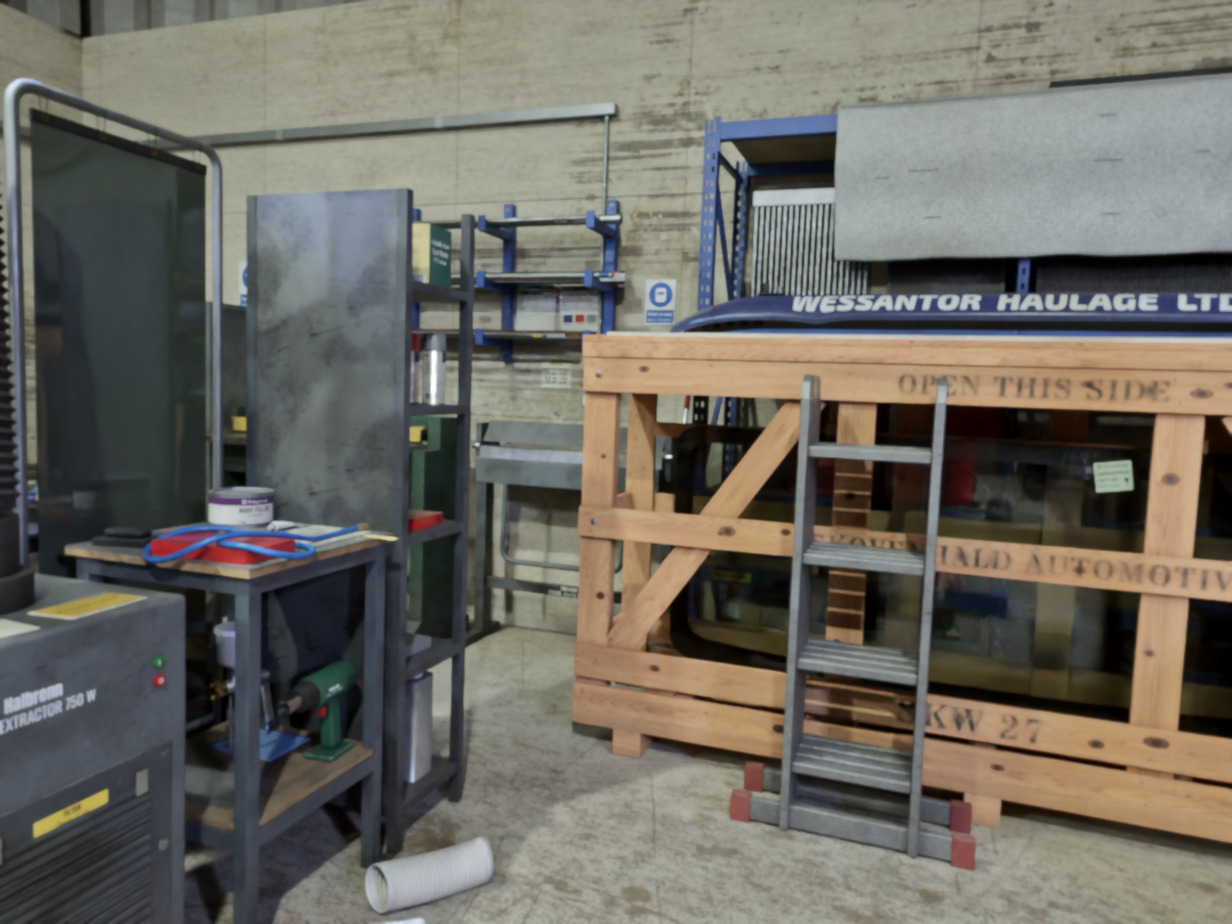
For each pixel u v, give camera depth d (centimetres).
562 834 238.8
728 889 215.6
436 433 400.0
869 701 261.5
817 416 252.3
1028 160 289.3
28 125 491.6
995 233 294.0
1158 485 234.0
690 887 215.8
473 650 400.0
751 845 236.8
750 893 214.2
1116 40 336.7
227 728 225.8
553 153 419.7
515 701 337.5
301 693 198.1
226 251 492.1
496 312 435.9
